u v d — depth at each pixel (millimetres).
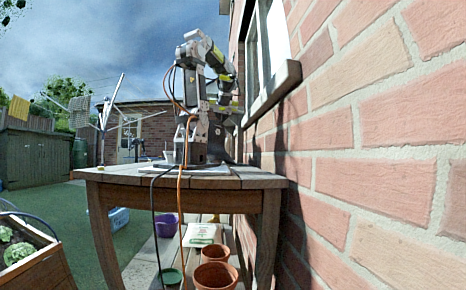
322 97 255
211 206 370
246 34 1483
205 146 516
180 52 456
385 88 126
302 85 325
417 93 86
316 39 248
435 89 65
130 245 1257
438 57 52
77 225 1328
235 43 1874
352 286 137
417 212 83
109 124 4487
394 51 101
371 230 138
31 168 1994
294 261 316
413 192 92
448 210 50
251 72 1531
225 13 3732
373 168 149
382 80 128
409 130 100
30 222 923
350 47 169
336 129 222
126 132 5832
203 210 368
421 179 85
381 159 138
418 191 86
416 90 86
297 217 334
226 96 741
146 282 827
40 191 1959
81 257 849
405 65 93
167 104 4549
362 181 166
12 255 181
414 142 95
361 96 165
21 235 352
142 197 357
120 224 1638
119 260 992
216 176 385
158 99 4531
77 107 1609
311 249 260
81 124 1618
